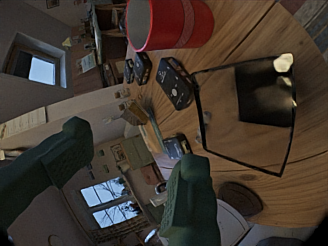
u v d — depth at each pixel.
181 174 0.052
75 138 0.058
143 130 0.550
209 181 0.051
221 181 0.193
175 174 0.056
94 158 1.689
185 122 0.257
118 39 2.182
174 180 0.054
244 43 0.105
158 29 0.102
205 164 0.052
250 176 0.132
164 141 0.322
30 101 0.831
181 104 0.207
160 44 0.122
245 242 0.170
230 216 0.101
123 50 2.088
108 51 1.981
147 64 0.300
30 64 1.063
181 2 0.098
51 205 0.833
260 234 0.128
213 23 0.127
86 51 1.847
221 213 0.110
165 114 0.327
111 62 1.372
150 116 0.417
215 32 0.133
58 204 0.994
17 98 0.683
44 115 0.479
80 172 1.511
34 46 1.115
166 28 0.104
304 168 0.054
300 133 0.065
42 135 0.557
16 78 0.702
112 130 1.248
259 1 0.066
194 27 0.118
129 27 0.150
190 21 0.110
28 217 0.338
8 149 0.411
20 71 0.894
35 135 0.505
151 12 0.088
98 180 1.556
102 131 1.109
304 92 0.058
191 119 0.236
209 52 0.154
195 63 0.185
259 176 0.117
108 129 1.138
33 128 0.436
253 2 0.072
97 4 1.460
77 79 1.594
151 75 0.333
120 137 1.944
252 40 0.095
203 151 0.226
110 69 1.352
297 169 0.063
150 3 0.085
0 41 0.462
